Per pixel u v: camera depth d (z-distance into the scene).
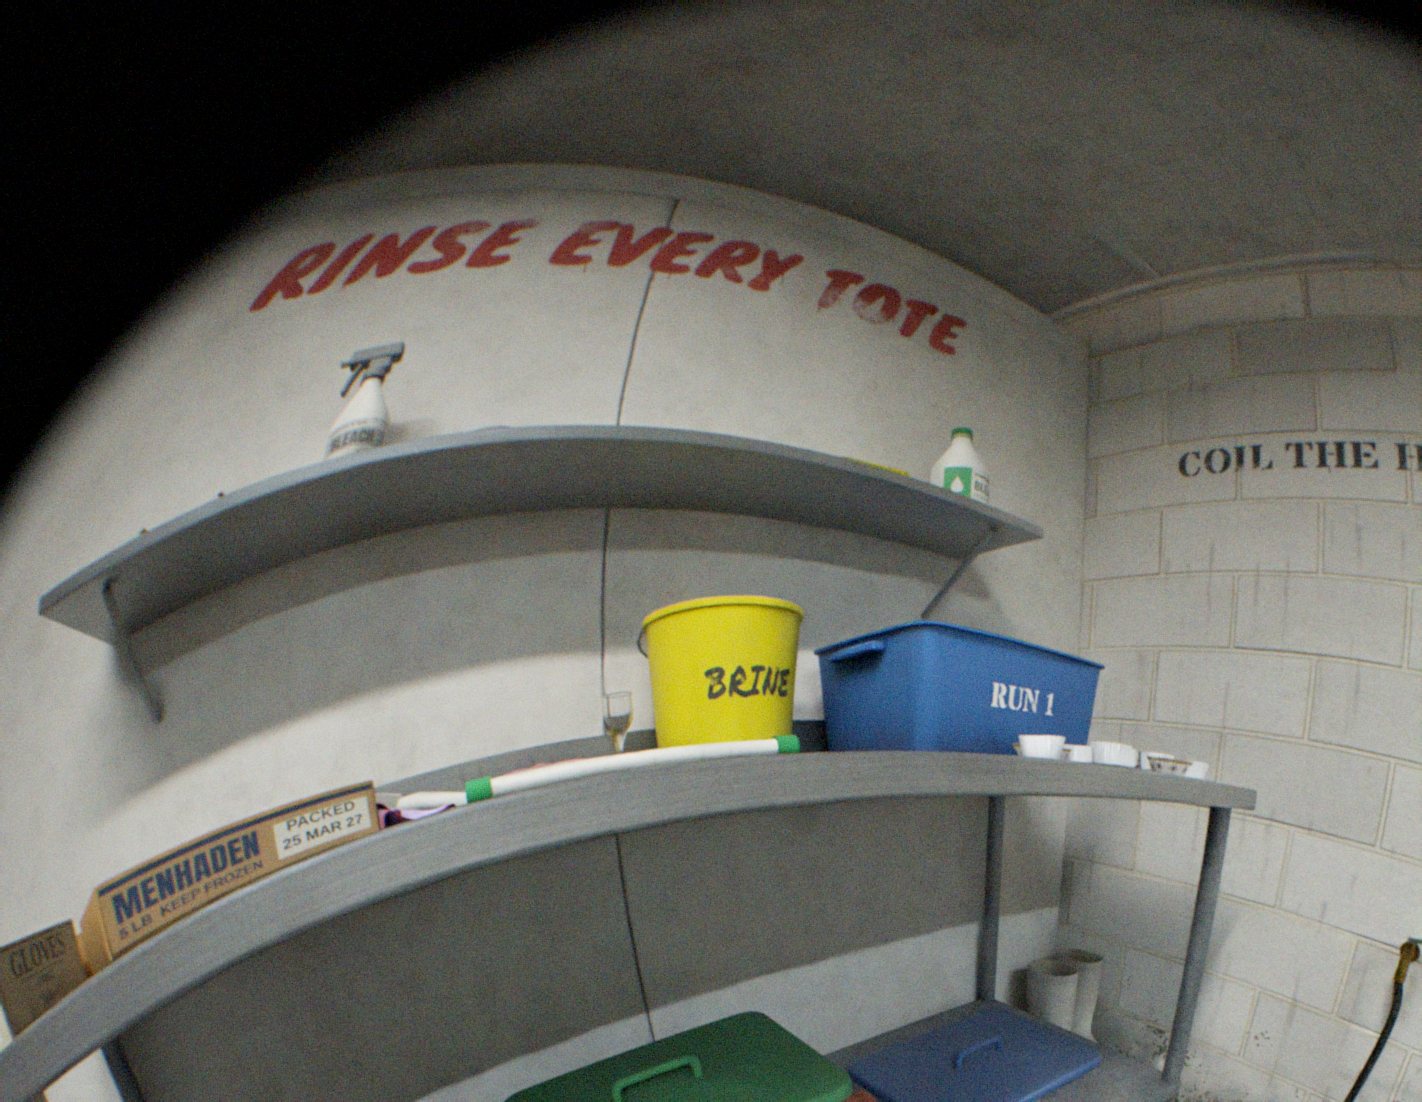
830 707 0.841
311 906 0.170
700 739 0.639
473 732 0.544
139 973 0.083
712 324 0.329
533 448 0.266
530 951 0.760
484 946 0.698
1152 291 0.499
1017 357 0.667
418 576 0.347
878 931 1.273
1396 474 0.551
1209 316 0.494
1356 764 0.966
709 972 1.024
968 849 1.354
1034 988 1.514
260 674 0.232
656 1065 0.727
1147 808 1.373
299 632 0.250
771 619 0.587
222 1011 0.369
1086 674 0.875
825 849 1.088
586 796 0.272
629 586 0.589
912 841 1.229
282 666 0.256
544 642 0.550
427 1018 0.662
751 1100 0.731
